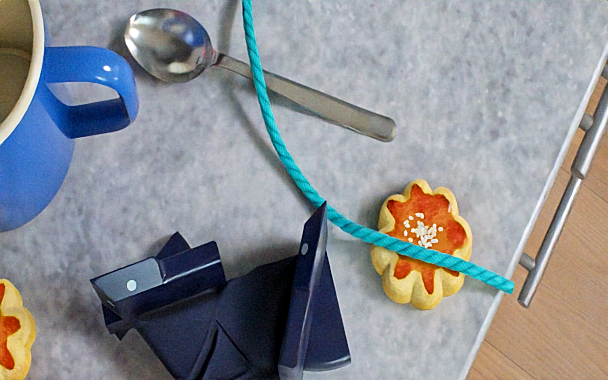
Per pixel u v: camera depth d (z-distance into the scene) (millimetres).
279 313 599
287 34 658
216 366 593
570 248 1567
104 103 621
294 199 639
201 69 648
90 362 623
